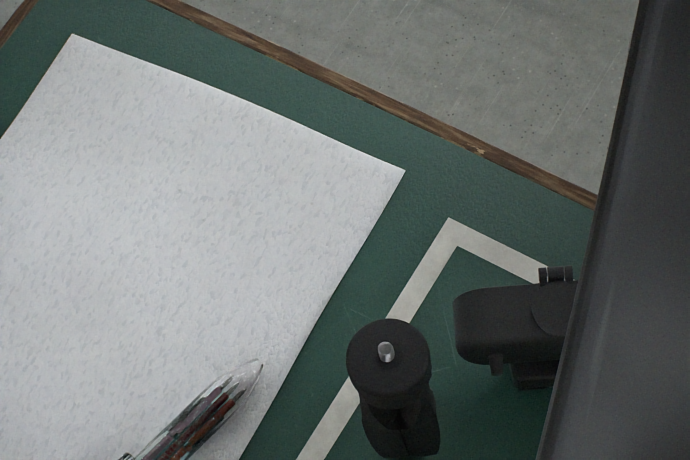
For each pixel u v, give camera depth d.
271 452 0.675
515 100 1.597
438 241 0.712
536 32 1.633
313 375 0.689
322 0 1.687
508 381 0.676
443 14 1.658
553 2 1.648
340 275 0.709
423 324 0.694
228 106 0.759
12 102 0.780
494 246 0.707
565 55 1.615
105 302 0.717
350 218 0.722
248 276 0.714
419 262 0.708
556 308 0.612
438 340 0.689
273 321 0.702
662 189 0.293
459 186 0.724
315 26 1.672
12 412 0.697
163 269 0.721
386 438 0.609
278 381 0.688
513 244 0.707
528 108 1.591
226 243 0.724
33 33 0.799
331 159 0.737
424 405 0.573
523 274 0.698
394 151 0.737
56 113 0.771
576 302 0.305
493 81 1.611
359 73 1.636
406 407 0.587
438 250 0.710
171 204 0.738
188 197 0.738
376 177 0.731
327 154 0.739
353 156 0.737
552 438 0.308
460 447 0.665
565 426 0.305
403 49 1.644
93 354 0.705
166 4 0.796
